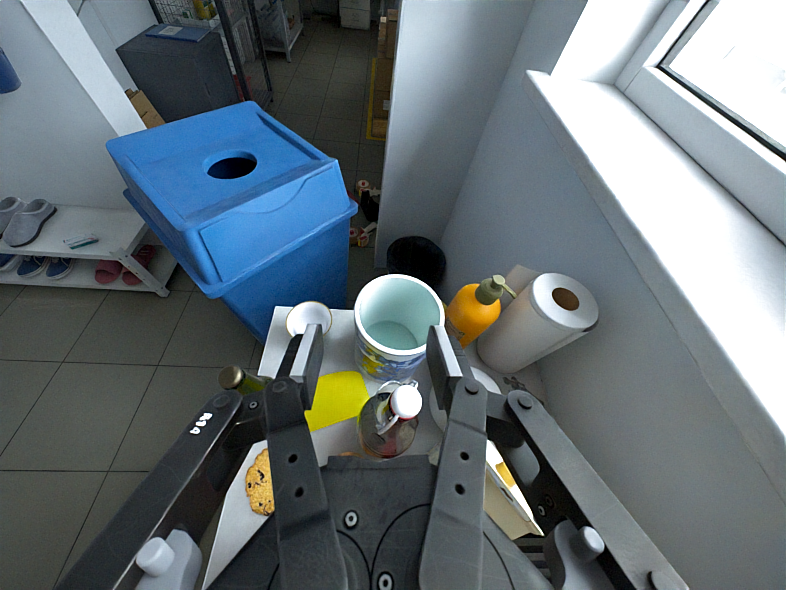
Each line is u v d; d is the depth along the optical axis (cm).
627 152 44.7
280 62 311.1
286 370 11.4
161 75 153.5
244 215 62.2
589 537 6.6
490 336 53.2
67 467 99.4
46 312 129.7
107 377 116.9
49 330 125.3
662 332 35.1
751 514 26.3
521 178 69.9
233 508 41.0
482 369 56.5
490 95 86.3
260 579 5.8
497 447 10.7
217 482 9.0
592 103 54.6
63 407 109.4
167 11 176.9
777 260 33.2
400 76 82.3
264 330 98.0
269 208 66.6
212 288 66.2
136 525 6.4
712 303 28.4
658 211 36.5
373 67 328.4
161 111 169.4
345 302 138.7
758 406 23.0
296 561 5.5
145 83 156.9
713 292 29.3
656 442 35.0
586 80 61.3
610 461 41.1
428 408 51.4
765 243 34.8
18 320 126.4
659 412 34.9
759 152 37.8
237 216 61.1
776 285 30.8
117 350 123.3
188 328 131.9
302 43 349.5
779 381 24.1
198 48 154.7
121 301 136.2
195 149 76.5
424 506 7.1
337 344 56.5
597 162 42.0
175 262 144.2
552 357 54.8
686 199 38.7
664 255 31.8
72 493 95.7
